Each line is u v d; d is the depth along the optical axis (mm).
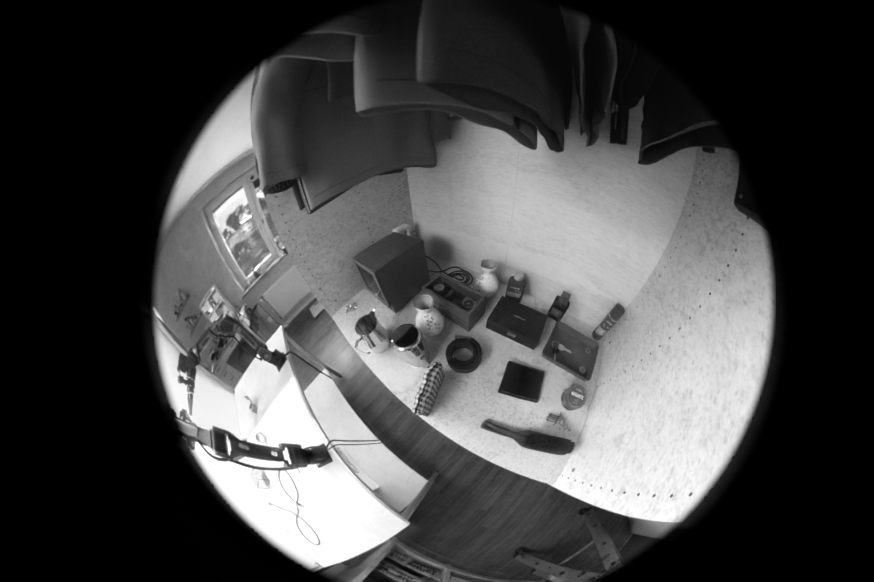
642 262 276
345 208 440
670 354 126
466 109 86
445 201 578
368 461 614
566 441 250
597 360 425
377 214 569
